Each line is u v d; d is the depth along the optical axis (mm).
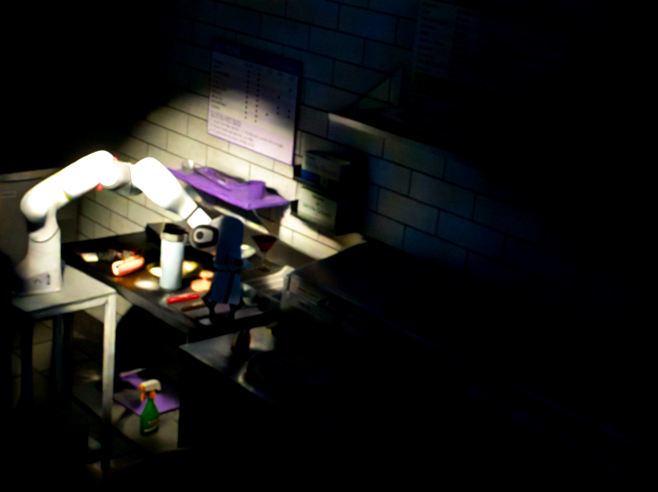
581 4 3455
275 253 4689
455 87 3857
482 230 3885
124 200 5575
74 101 5791
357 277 3981
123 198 5579
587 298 3603
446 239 4015
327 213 4324
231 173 4896
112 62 5470
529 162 3451
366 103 4213
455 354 3496
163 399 4861
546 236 3685
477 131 3666
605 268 3533
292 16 4448
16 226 5704
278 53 4545
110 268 4477
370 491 3235
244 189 4711
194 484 3915
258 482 3630
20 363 5666
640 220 1203
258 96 4654
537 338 3553
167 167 5253
